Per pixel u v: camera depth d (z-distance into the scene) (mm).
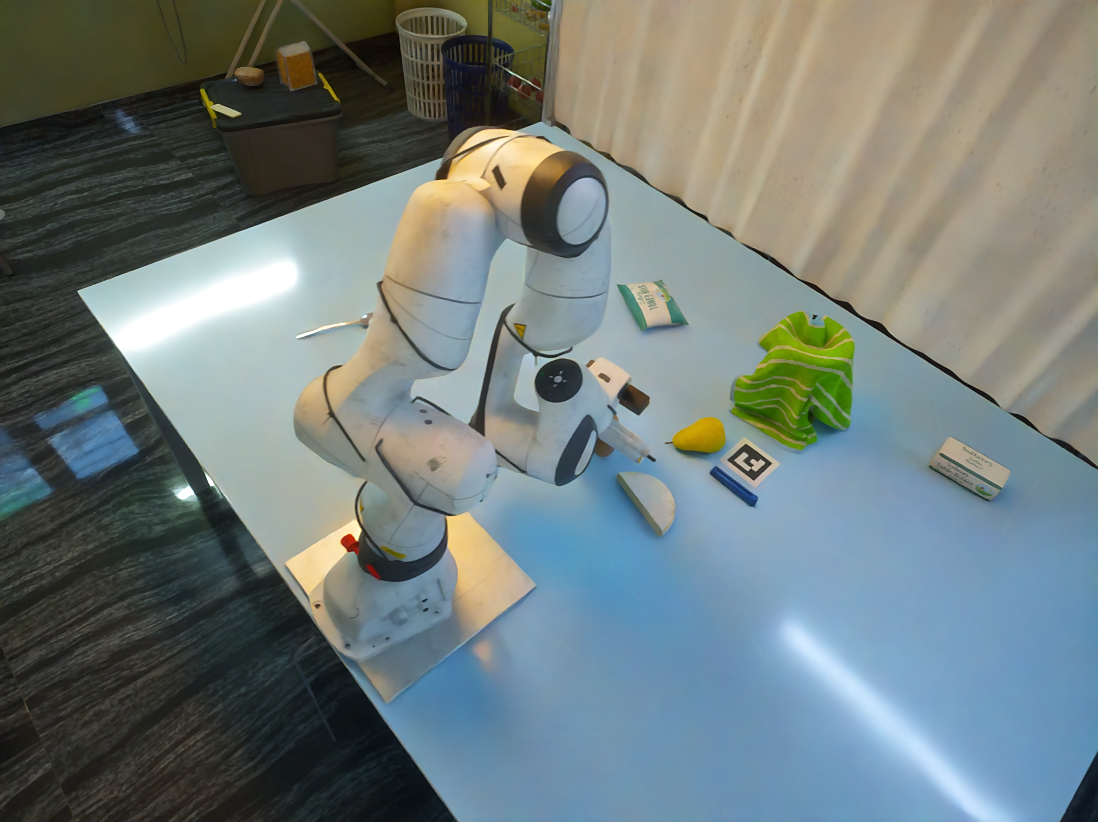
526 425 1009
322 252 1580
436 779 918
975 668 1078
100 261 2558
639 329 1505
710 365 1453
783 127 1509
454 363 767
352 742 1600
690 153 1750
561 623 1069
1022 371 1390
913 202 1399
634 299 1516
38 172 2868
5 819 1451
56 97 2972
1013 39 1151
